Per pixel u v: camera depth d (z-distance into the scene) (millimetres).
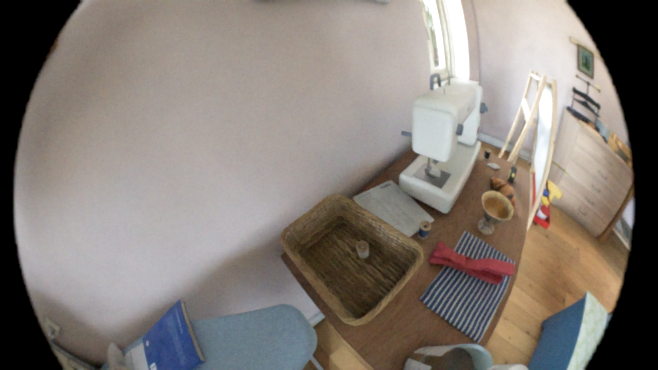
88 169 114
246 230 394
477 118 383
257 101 289
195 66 190
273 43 247
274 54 260
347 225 481
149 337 187
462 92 298
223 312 449
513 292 576
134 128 165
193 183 277
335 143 448
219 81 230
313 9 241
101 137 120
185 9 116
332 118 408
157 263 269
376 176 625
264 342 204
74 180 89
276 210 425
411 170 459
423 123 314
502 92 1095
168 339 191
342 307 288
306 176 438
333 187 513
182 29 137
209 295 392
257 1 178
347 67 363
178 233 288
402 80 496
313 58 307
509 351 344
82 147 92
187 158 253
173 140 223
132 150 176
